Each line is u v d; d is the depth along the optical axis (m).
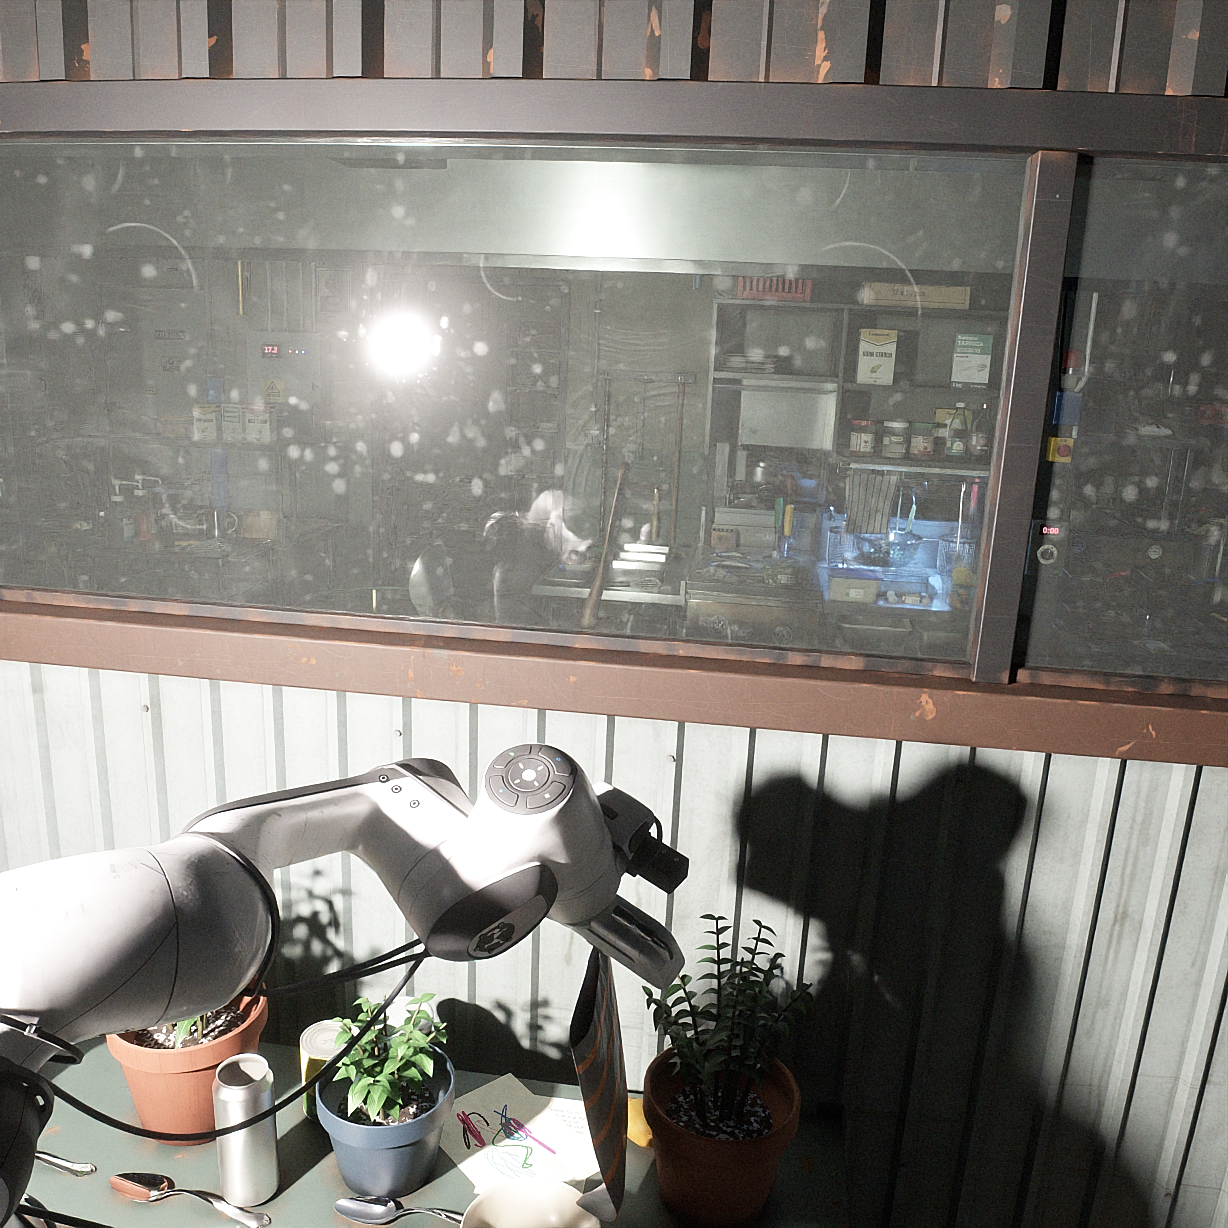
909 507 4.362
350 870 1.452
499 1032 1.484
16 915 0.561
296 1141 1.276
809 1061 1.428
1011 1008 1.368
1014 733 1.249
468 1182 1.227
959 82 1.134
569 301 5.976
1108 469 7.462
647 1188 1.231
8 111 1.263
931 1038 1.391
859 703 1.266
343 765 1.409
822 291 9.238
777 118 1.150
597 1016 0.996
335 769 1.405
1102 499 7.257
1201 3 1.063
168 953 0.603
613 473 6.190
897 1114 1.430
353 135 1.240
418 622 1.378
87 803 1.487
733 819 1.344
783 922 1.382
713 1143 1.105
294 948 1.497
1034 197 1.143
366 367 6.238
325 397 6.228
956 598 3.529
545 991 1.457
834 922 1.372
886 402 4.047
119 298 7.904
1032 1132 1.405
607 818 0.929
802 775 1.326
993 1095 1.403
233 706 1.417
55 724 1.463
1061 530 3.476
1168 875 1.284
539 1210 1.153
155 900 0.609
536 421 9.583
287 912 1.477
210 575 4.653
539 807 0.783
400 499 8.626
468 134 1.210
